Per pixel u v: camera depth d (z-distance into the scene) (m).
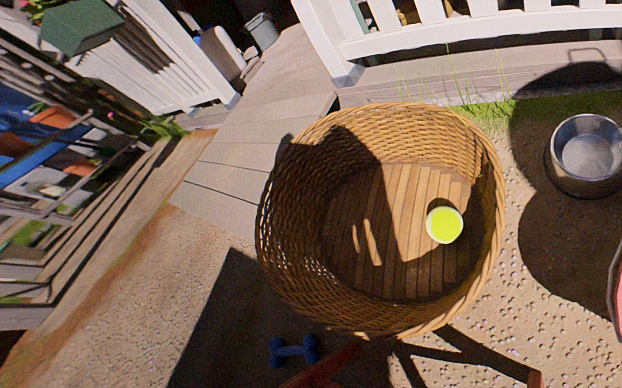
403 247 0.327
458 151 0.423
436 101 0.733
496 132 0.533
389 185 0.412
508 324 0.262
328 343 0.143
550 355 0.228
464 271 0.316
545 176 0.459
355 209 0.359
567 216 0.402
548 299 0.297
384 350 0.179
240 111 0.498
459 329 0.244
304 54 0.825
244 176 0.307
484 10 0.608
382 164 0.447
